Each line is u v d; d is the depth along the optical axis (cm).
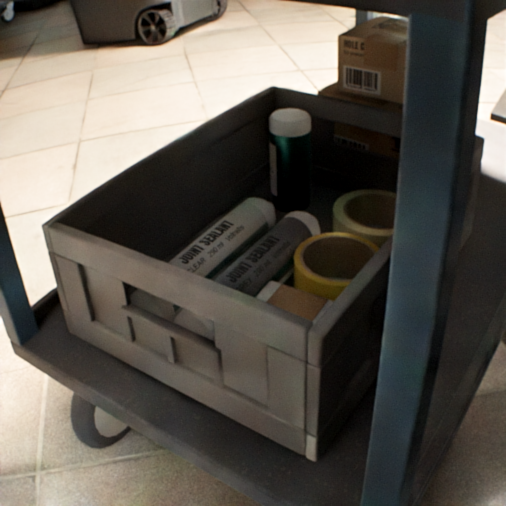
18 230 113.3
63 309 65.4
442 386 54.5
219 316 45.0
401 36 72.7
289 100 74.2
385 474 37.6
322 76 167.5
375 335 50.5
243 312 43.1
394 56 70.9
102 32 209.3
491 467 68.8
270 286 56.1
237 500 68.0
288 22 221.6
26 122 158.1
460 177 24.0
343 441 50.8
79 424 67.0
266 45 195.8
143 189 61.8
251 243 65.7
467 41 19.7
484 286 64.6
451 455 70.5
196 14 211.4
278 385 45.6
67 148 140.2
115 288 52.4
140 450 73.6
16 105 171.4
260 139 76.5
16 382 83.1
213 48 196.2
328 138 74.5
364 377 51.4
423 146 23.6
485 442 71.4
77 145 141.0
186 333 49.9
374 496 39.6
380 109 68.1
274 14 234.0
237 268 58.4
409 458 35.7
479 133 95.0
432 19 19.9
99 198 56.7
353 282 43.8
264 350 45.2
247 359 47.0
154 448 73.7
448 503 65.9
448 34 19.9
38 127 153.7
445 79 21.2
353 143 80.8
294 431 47.7
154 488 69.6
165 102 157.5
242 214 65.7
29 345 61.5
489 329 57.2
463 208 26.3
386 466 37.1
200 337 49.5
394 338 30.8
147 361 55.0
